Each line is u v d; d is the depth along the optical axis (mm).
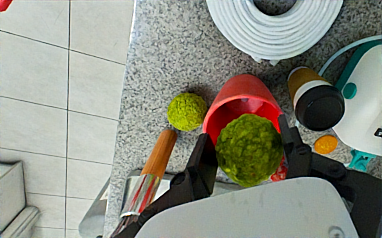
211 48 308
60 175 1460
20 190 1433
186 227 89
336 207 84
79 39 1096
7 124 1245
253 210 89
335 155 445
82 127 1321
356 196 101
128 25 1099
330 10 251
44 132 1301
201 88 334
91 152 1412
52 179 1466
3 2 288
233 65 324
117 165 378
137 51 295
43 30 1055
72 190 1533
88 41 1106
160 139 337
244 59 322
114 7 1053
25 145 1322
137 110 335
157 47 296
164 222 95
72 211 1625
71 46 1105
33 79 1153
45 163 1400
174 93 331
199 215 94
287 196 93
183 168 403
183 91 332
